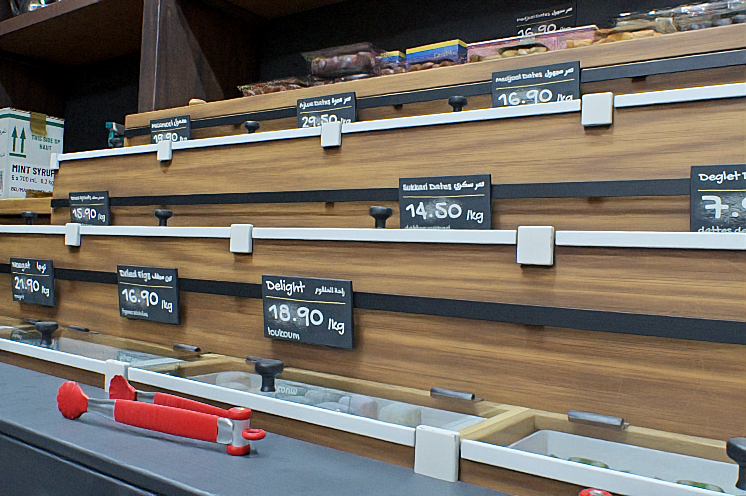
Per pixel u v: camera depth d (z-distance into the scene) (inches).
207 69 62.63
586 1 48.85
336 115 41.53
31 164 75.46
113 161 46.12
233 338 29.97
